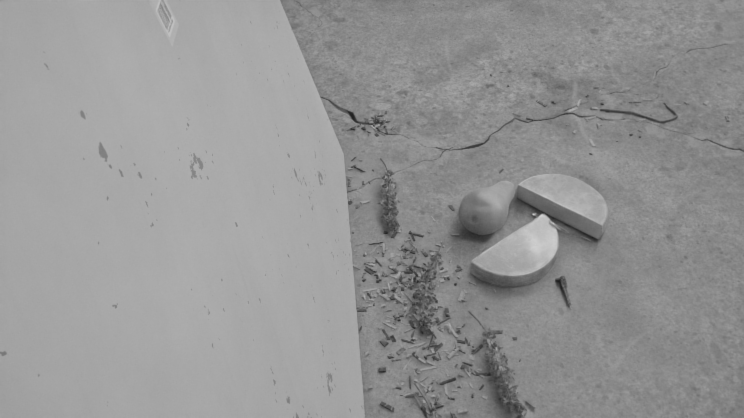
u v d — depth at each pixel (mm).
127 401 352
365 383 886
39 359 295
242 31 744
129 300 378
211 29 640
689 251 1014
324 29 1458
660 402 853
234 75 675
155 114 472
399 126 1232
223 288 512
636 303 955
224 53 661
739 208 1068
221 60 646
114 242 378
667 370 883
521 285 978
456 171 1148
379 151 1189
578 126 1214
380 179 1143
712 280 977
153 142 458
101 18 430
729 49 1355
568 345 913
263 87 771
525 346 915
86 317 335
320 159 977
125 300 374
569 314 946
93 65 405
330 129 1114
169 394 395
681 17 1439
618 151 1166
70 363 314
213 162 558
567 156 1163
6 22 332
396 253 1031
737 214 1060
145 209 423
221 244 530
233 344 504
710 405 848
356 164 1168
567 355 903
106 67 420
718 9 1454
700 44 1370
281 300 641
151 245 419
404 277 998
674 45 1371
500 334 929
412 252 1028
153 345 391
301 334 675
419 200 1105
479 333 931
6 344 278
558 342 917
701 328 924
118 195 395
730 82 1284
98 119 395
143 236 412
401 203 1102
